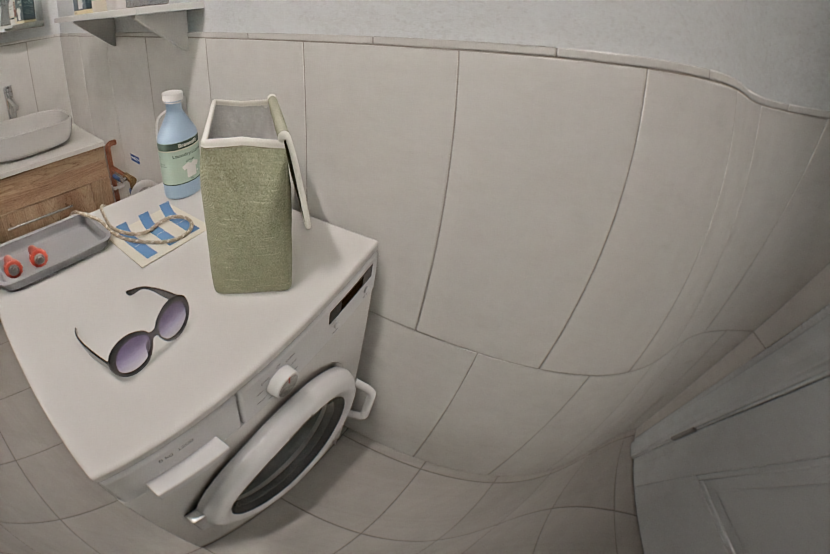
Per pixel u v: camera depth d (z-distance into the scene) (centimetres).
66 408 31.7
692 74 22.3
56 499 51.2
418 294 62.3
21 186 132.4
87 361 39.7
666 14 25.7
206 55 94.7
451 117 53.5
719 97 15.9
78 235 69.8
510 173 47.4
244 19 83.1
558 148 41.3
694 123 22.1
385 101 61.8
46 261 59.7
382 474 62.6
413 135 59.0
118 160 152.2
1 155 129.3
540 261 44.0
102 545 33.6
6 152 130.2
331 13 66.7
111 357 35.6
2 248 61.0
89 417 30.9
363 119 65.7
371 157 65.9
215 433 34.9
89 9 115.4
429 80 55.2
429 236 59.3
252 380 39.3
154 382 37.1
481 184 51.1
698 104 21.3
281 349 42.8
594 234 36.9
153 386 36.5
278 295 52.1
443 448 58.1
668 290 20.6
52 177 142.0
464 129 52.2
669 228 24.8
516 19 43.8
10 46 159.9
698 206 18.8
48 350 40.8
